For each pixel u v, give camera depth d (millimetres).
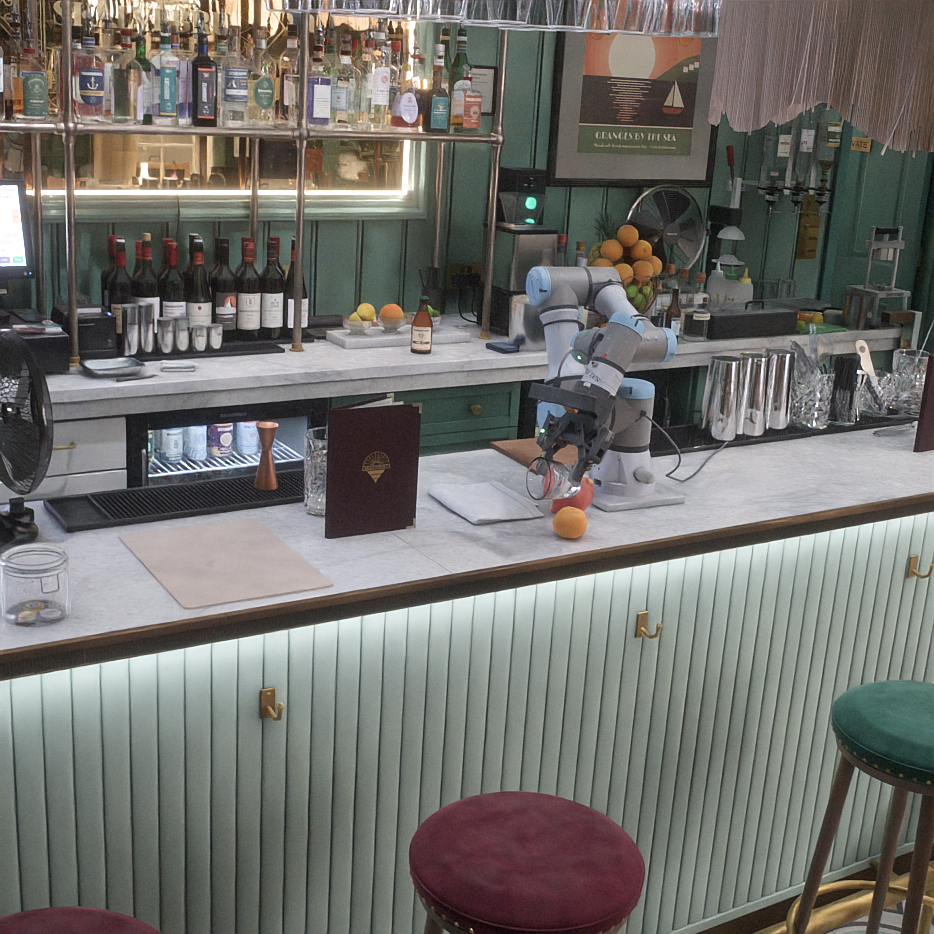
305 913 2214
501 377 4193
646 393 2463
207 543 2158
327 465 2189
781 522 2459
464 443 4220
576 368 2443
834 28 948
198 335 3892
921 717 2363
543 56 4727
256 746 2063
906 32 899
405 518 2285
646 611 2426
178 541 2159
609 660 2417
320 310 4545
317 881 2202
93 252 4080
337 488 2201
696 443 2905
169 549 2122
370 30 4159
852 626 2764
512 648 2289
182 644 1871
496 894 1788
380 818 2237
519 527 2336
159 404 3616
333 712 2125
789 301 5451
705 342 4596
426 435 4134
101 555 2089
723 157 5295
